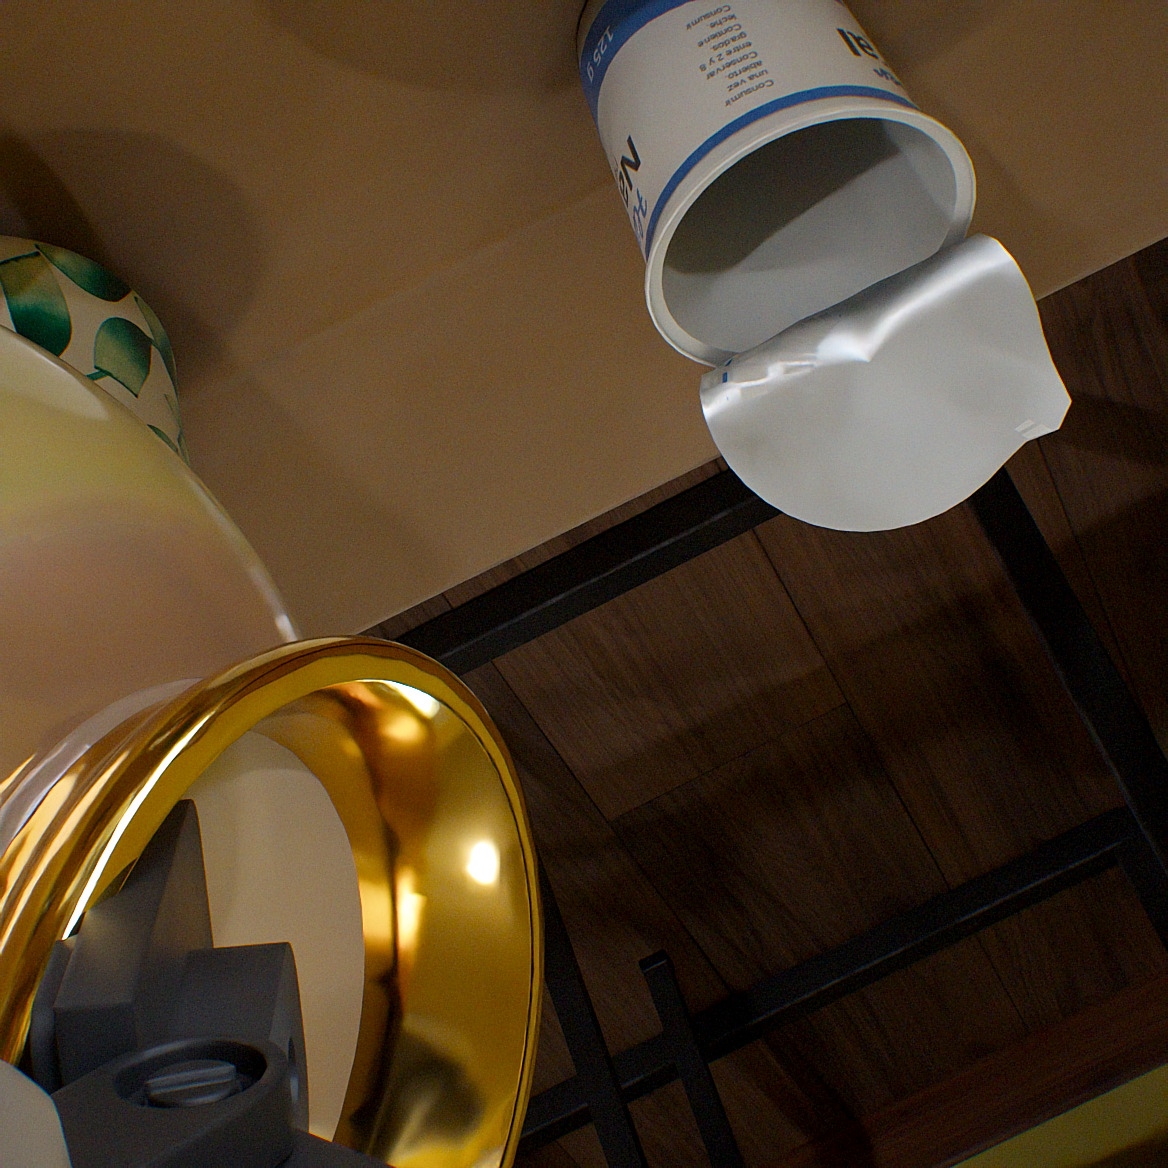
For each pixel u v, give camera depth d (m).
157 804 0.220
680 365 0.713
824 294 0.621
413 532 0.727
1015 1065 2.749
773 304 0.621
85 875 0.215
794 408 0.602
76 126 0.602
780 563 2.108
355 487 0.708
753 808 2.331
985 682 2.304
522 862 0.266
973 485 0.608
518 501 0.731
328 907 0.265
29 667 0.235
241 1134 0.189
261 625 0.261
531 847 0.266
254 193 0.630
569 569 2.009
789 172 0.636
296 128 0.620
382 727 0.252
